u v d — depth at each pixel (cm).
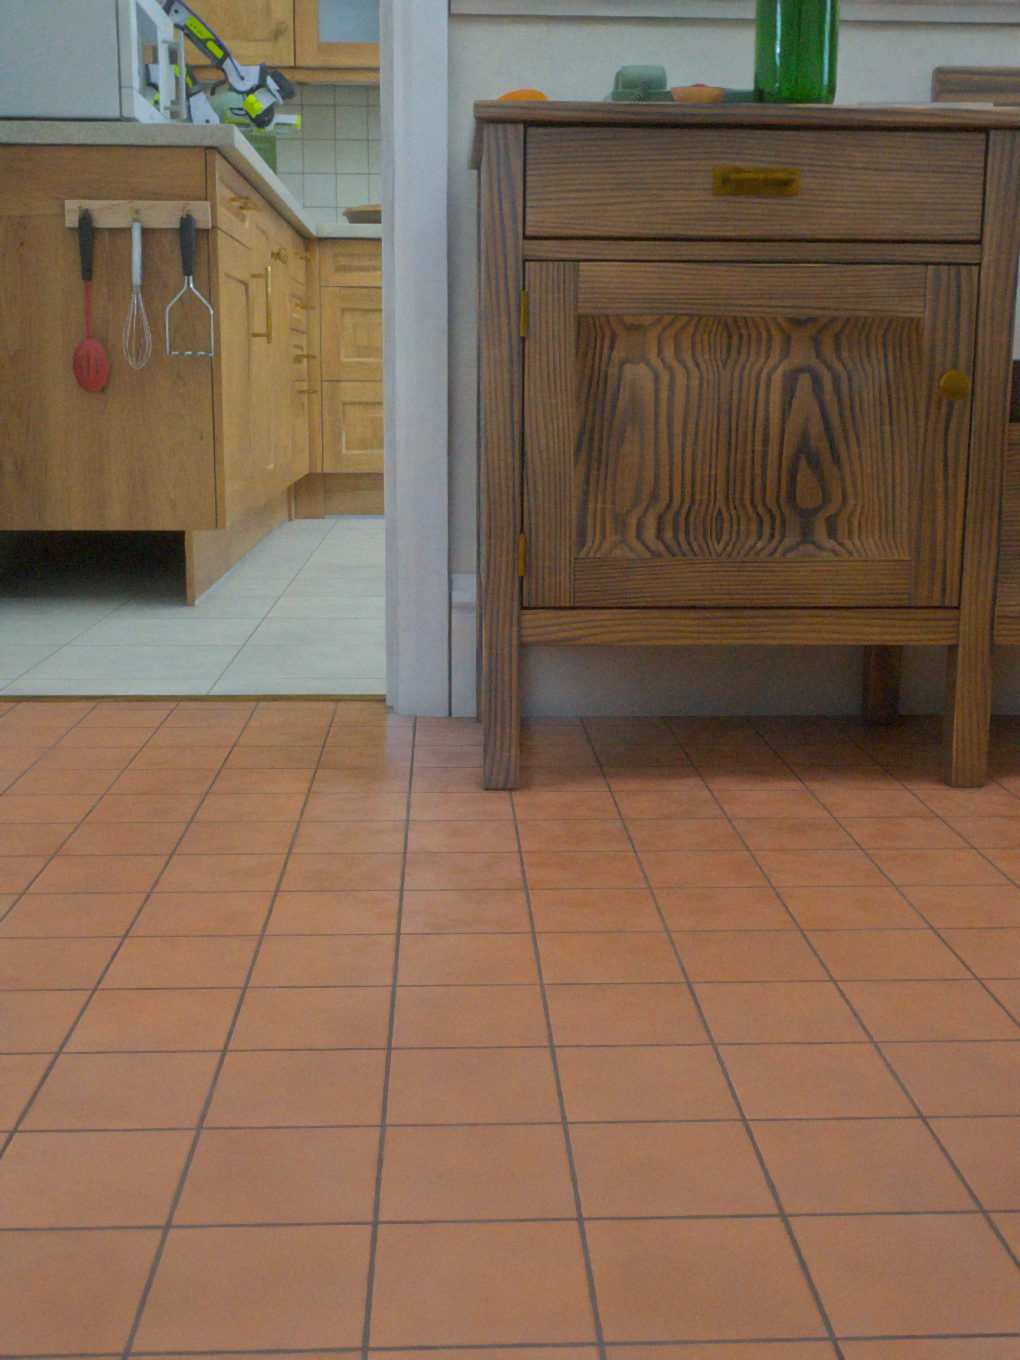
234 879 139.6
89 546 414.3
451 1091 98.3
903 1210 84.5
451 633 207.8
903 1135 92.9
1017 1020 109.7
